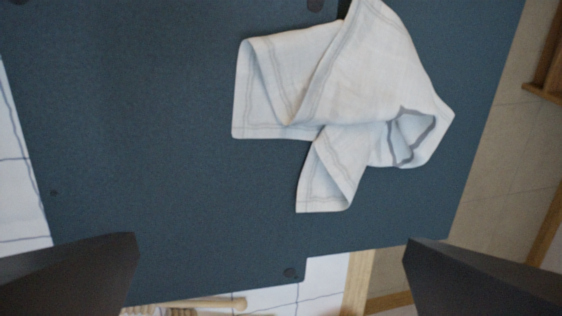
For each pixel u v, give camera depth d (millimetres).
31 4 188
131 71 215
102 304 98
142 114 228
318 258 376
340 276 398
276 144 260
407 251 124
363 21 238
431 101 251
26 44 196
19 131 244
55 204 241
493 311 74
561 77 1392
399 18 266
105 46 205
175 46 214
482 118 326
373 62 247
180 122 236
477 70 302
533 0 1333
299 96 243
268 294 380
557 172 1821
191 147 246
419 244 114
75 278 84
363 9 235
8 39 193
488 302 76
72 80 209
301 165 273
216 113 239
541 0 1342
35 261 77
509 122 1576
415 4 264
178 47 215
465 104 315
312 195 280
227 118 242
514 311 68
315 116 236
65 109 215
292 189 281
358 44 241
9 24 190
